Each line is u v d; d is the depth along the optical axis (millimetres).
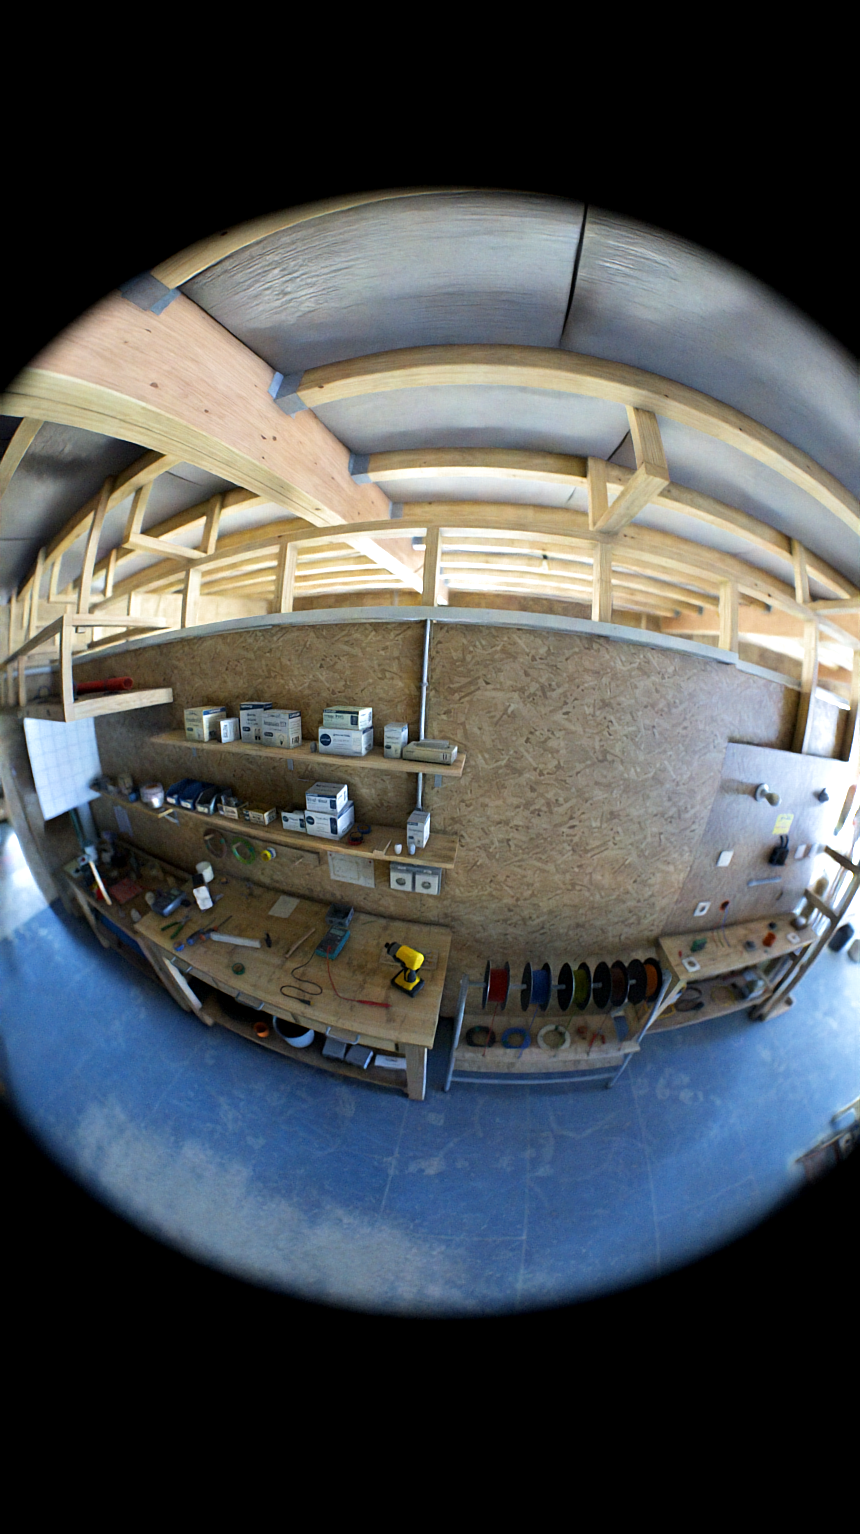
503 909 1250
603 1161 505
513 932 1278
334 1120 780
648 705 983
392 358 390
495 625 1071
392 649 1048
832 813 925
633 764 1040
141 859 1458
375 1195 404
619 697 992
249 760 1227
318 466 777
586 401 520
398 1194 424
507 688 1035
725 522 841
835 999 693
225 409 330
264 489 682
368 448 915
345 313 210
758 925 1093
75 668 1302
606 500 885
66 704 633
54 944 934
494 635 998
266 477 611
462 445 911
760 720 993
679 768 1018
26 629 978
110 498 550
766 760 949
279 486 685
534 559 2569
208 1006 1099
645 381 327
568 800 1102
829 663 2598
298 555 2232
